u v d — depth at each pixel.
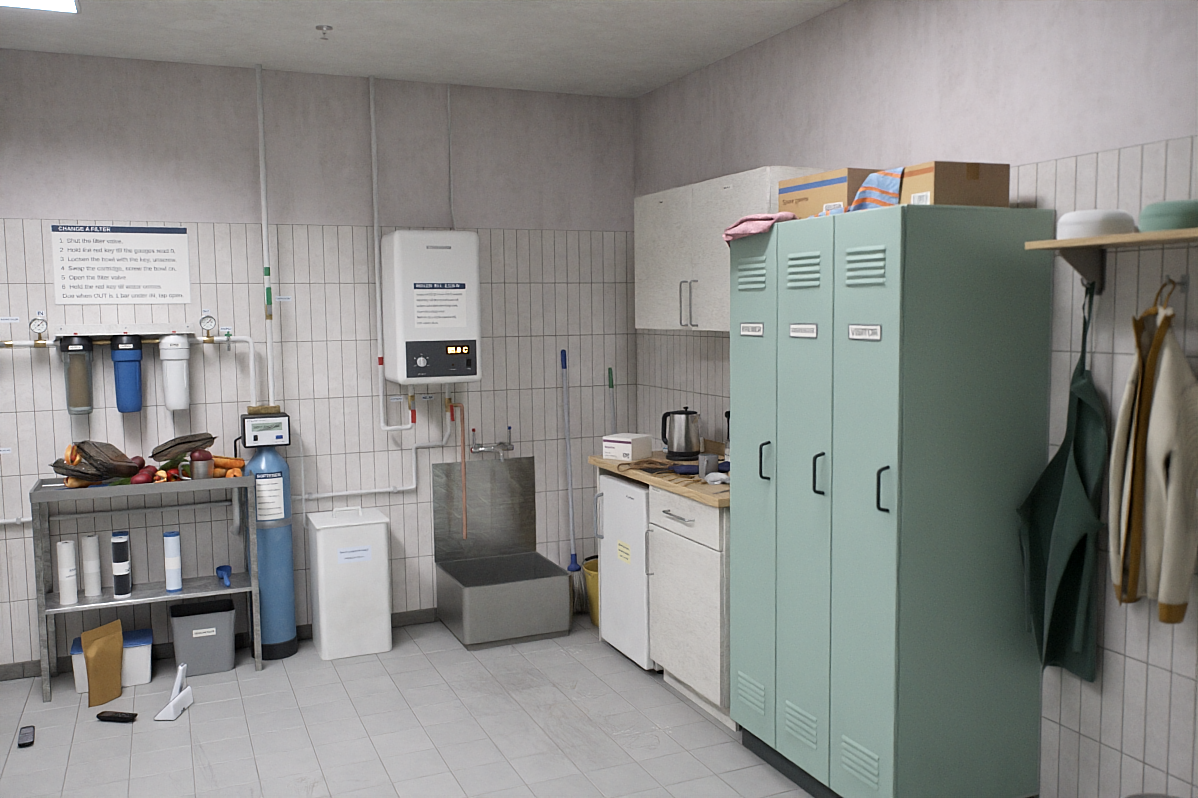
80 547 4.388
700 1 3.613
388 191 4.802
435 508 5.009
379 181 4.781
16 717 3.913
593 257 5.250
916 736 2.785
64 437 4.331
